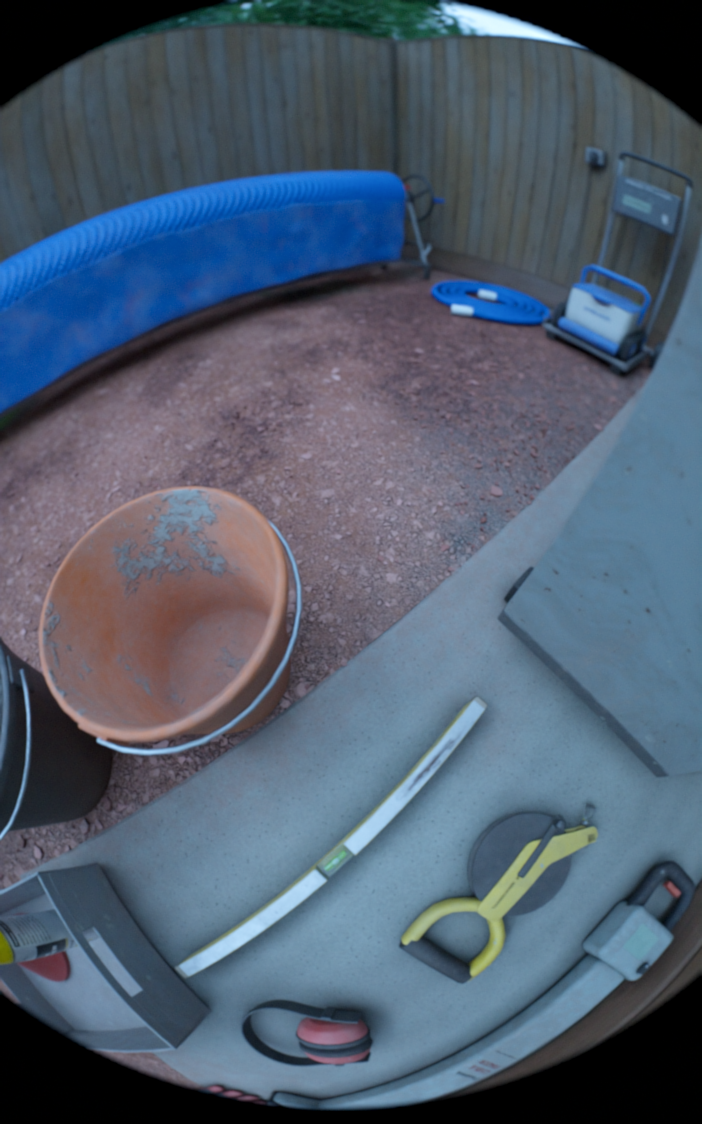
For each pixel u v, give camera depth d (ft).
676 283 3.061
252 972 0.913
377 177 4.053
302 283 5.952
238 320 4.827
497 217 4.707
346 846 1.193
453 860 1.234
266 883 1.205
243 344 4.213
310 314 4.751
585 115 1.945
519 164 3.580
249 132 3.422
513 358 3.801
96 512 2.574
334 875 1.230
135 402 3.562
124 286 3.222
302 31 1.714
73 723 1.298
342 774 1.508
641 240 3.063
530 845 1.147
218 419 3.188
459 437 2.872
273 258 4.151
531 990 0.716
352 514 2.414
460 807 1.378
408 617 1.963
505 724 1.587
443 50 2.092
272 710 1.709
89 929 0.794
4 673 0.934
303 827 1.366
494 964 0.871
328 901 1.155
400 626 1.935
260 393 3.405
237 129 3.274
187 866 1.232
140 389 3.745
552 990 0.651
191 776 1.506
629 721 1.093
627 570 0.861
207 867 1.238
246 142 3.558
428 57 2.414
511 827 1.224
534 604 1.298
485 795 1.398
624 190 2.379
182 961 0.855
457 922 1.046
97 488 2.747
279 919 1.099
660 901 0.827
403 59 2.693
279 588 1.108
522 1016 0.573
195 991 0.801
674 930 0.611
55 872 0.871
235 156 3.692
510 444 2.813
